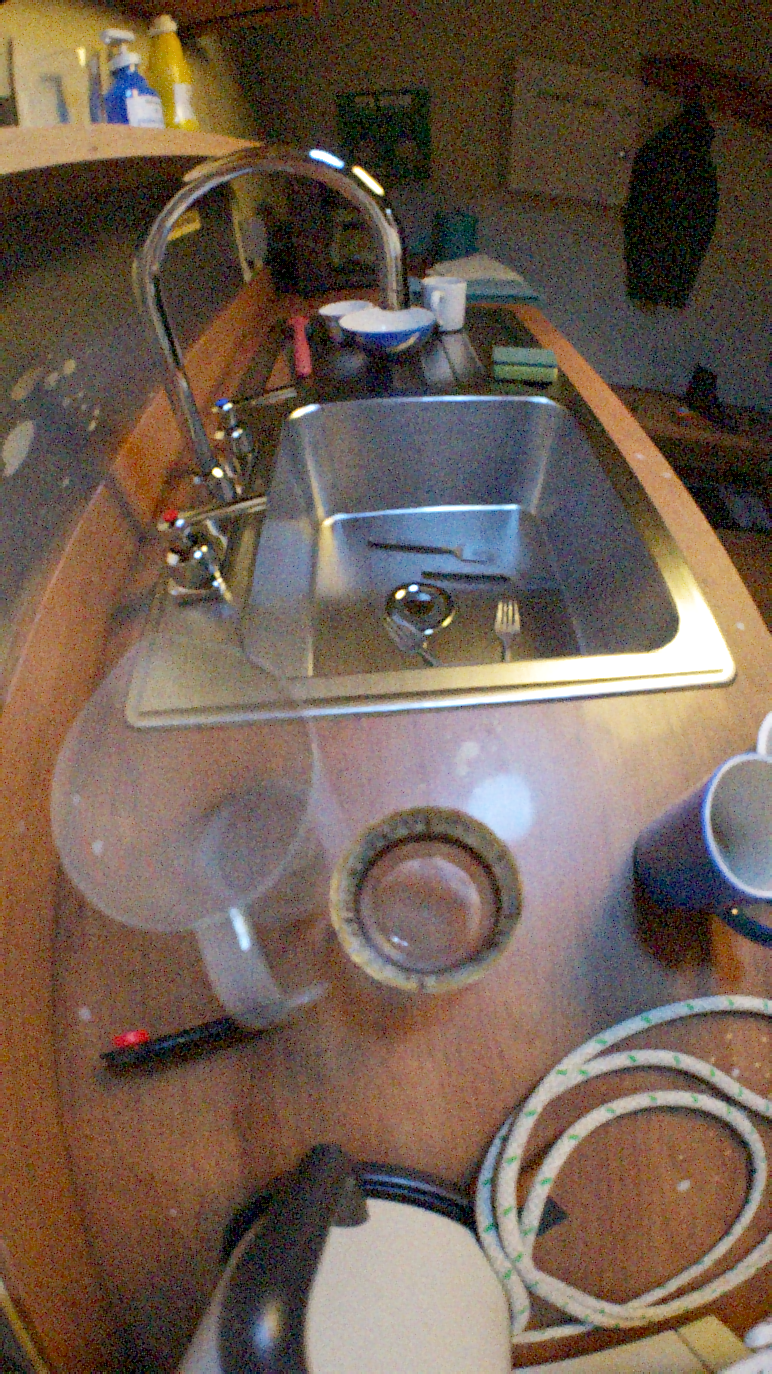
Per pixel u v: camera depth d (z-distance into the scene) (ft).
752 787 0.796
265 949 0.862
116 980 0.802
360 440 2.031
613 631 1.689
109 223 0.889
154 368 1.486
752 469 6.153
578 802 1.013
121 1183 0.544
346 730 1.104
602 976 0.827
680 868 0.743
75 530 1.073
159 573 1.370
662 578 1.340
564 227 3.308
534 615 2.050
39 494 0.949
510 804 1.015
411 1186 0.568
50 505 1.003
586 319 4.309
